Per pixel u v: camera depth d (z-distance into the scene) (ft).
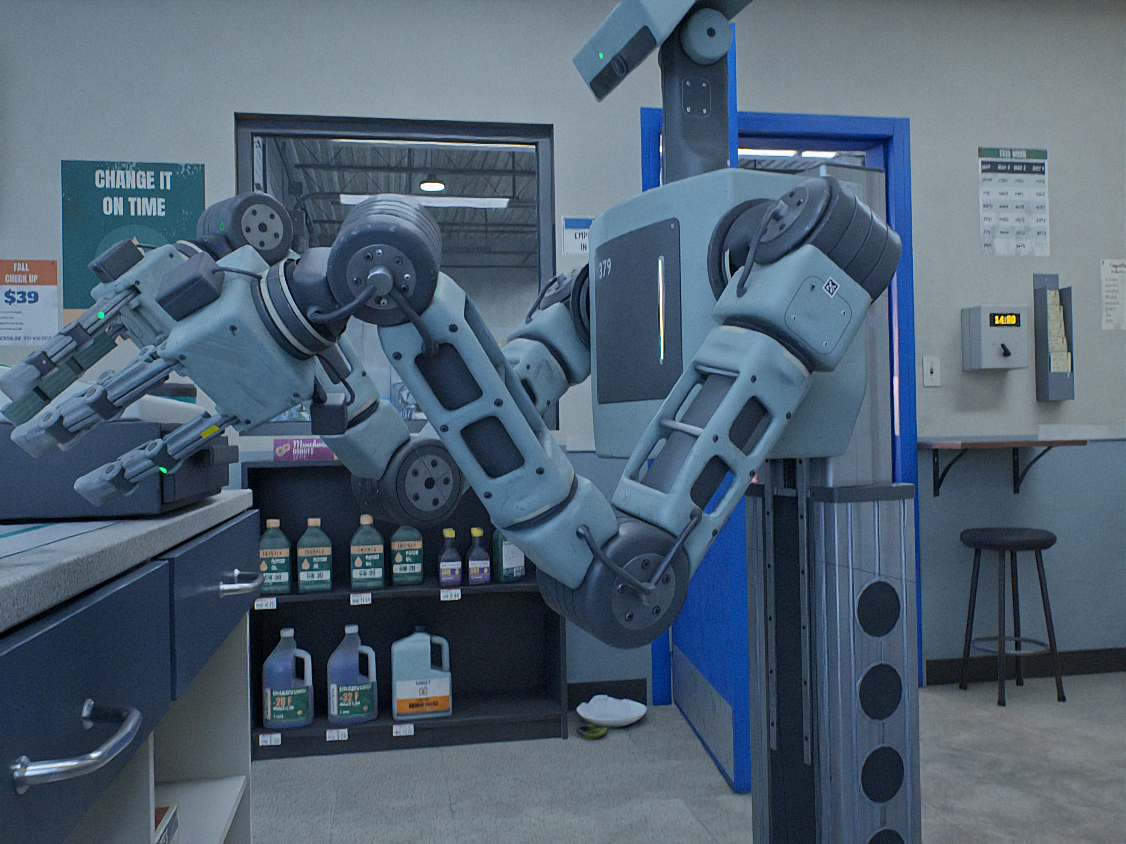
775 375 2.597
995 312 12.156
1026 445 11.588
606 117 11.753
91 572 2.497
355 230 1.966
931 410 12.451
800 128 12.147
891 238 2.693
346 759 9.978
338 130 11.420
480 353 2.131
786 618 3.632
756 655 3.808
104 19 10.767
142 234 10.800
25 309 10.579
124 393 2.059
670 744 10.254
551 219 11.851
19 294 10.571
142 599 2.850
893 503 3.497
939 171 12.515
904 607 3.528
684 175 3.380
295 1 11.130
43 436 2.099
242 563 4.839
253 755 9.990
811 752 3.507
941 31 12.547
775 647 3.687
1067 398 12.508
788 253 2.648
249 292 2.068
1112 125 12.966
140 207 10.800
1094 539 12.836
